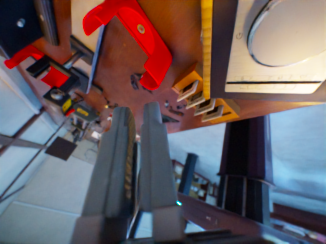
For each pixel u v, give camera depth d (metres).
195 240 0.052
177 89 0.272
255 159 0.581
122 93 0.417
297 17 0.070
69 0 0.220
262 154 0.579
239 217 0.334
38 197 2.601
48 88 0.619
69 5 0.227
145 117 0.082
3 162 1.092
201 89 0.249
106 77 0.373
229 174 0.653
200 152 2.993
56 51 0.352
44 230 2.568
